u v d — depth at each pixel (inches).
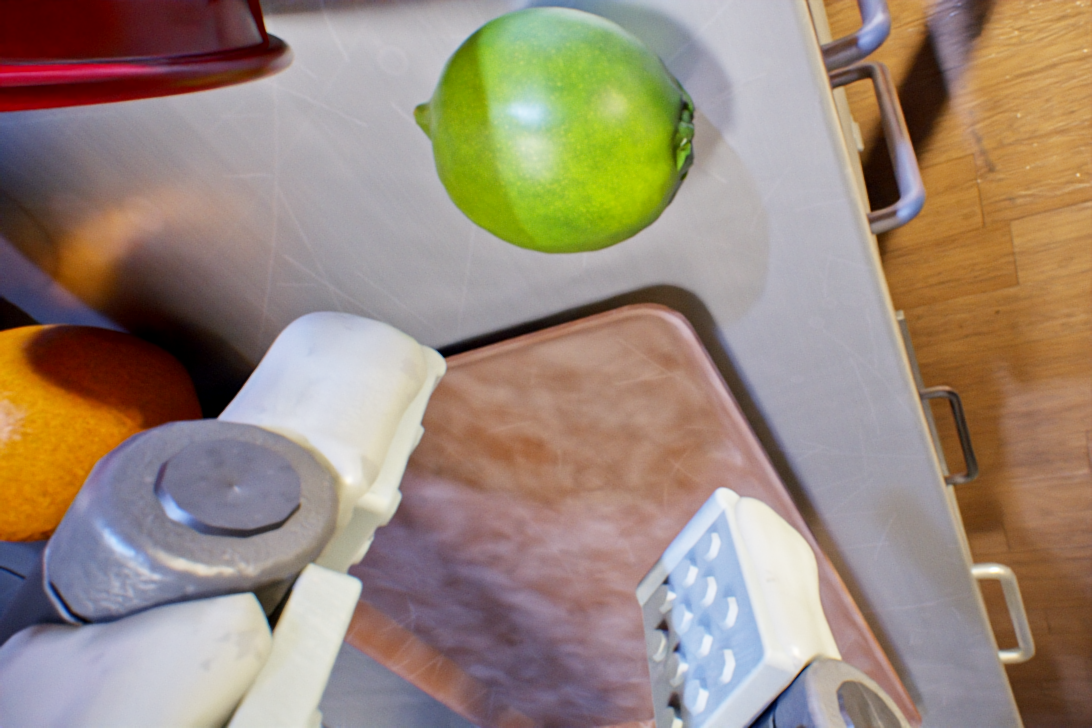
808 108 9.06
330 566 2.24
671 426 13.15
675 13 8.38
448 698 20.46
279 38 6.57
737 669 2.79
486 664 20.21
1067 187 48.66
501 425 13.37
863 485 14.26
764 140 9.37
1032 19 41.74
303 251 11.02
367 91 9.24
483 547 16.25
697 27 8.47
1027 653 29.24
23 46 3.97
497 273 11.11
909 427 13.02
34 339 10.91
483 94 7.01
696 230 10.37
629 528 15.49
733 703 2.77
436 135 7.43
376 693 22.01
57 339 10.99
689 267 10.83
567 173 7.07
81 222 10.89
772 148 9.44
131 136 9.90
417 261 11.03
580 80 6.97
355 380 2.44
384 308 11.72
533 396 12.78
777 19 8.37
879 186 49.13
